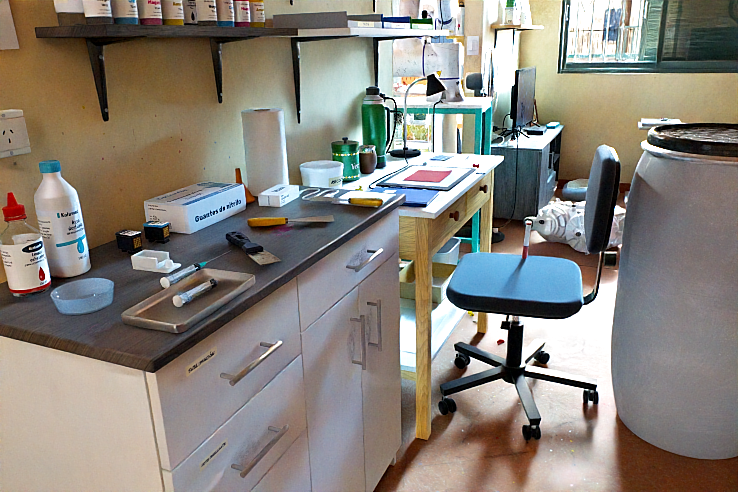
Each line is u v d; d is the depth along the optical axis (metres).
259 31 1.371
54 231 1.020
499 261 2.129
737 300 1.604
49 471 0.973
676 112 4.611
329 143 2.103
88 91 1.166
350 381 1.403
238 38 1.444
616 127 4.812
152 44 1.304
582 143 4.952
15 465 1.010
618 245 3.705
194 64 1.432
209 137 1.510
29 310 0.923
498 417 2.048
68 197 1.021
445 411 2.043
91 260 1.136
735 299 1.605
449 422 2.028
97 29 0.991
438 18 3.478
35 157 1.078
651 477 1.752
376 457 1.619
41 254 0.973
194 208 1.283
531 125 4.870
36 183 1.085
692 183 1.593
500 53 4.278
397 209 1.569
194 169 1.471
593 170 1.859
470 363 2.395
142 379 0.810
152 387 0.810
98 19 1.017
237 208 1.427
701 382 1.702
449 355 2.460
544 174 4.104
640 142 4.775
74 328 0.860
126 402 0.839
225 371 0.943
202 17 1.273
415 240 1.734
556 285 1.919
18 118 1.005
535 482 1.744
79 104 1.150
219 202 1.360
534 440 1.926
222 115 1.548
